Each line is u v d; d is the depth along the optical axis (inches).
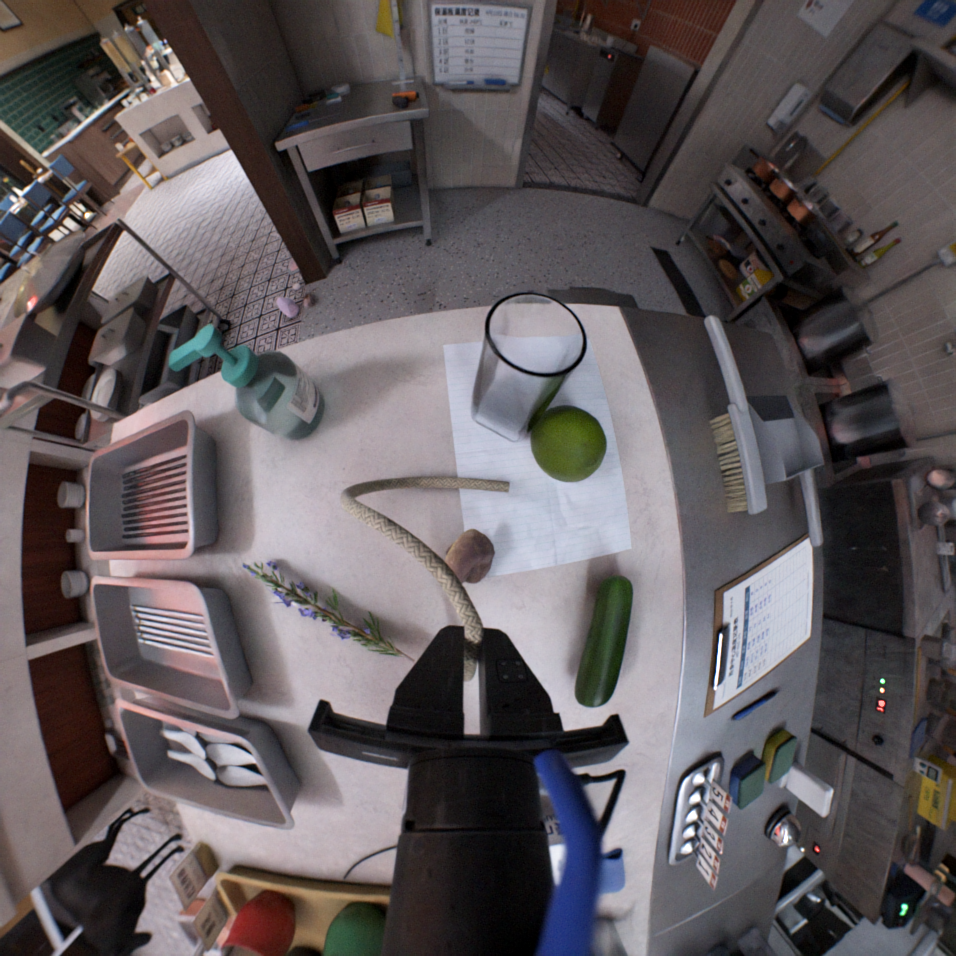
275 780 7.92
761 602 11.92
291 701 10.59
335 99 23.36
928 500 18.54
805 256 26.65
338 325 51.92
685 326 14.52
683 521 12.69
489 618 11.82
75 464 30.31
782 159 30.50
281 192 28.85
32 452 20.45
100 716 23.98
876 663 19.28
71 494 28.18
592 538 12.44
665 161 44.73
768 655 11.32
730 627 11.68
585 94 66.27
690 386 13.84
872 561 23.09
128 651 9.07
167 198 65.02
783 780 9.26
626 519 12.61
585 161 67.72
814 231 23.68
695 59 32.29
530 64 25.66
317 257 47.27
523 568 12.17
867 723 17.77
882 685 17.46
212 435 12.50
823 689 27.41
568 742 4.38
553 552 12.30
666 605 12.04
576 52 49.47
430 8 16.04
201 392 12.84
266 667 10.83
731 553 12.51
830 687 26.11
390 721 4.00
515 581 12.09
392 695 11.05
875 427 24.30
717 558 12.45
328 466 12.51
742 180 30.31
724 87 22.57
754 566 12.42
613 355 13.82
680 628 11.85
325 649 11.25
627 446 13.12
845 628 26.20
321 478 12.43
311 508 12.21
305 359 13.25
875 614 21.22
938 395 18.84
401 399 13.06
